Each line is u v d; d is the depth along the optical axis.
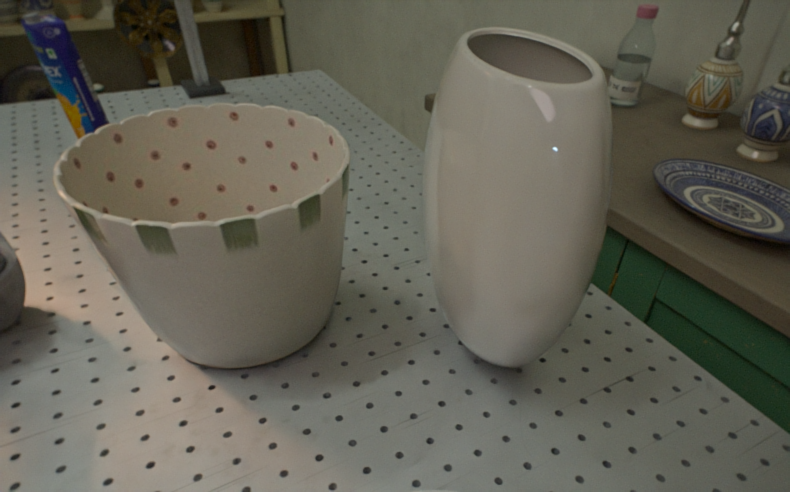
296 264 0.376
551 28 1.224
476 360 0.463
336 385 0.433
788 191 0.662
